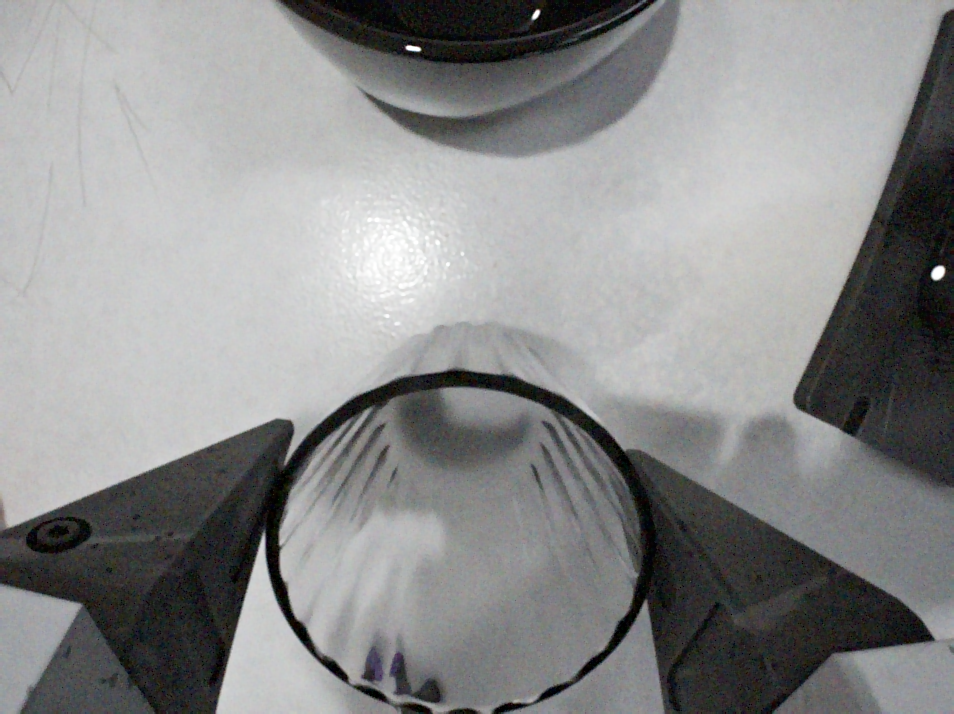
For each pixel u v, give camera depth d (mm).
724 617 63
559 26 91
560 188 171
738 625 58
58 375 175
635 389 181
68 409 177
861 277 169
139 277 171
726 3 163
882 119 169
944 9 163
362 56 96
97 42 159
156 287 172
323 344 176
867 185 173
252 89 163
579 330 178
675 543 78
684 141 169
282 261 172
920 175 163
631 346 179
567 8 151
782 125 169
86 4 156
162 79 162
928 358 172
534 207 172
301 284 173
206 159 166
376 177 169
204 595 62
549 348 178
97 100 162
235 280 172
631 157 170
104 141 164
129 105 163
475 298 175
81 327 173
